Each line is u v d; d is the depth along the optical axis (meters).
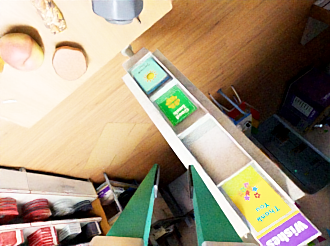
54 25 0.441
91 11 0.478
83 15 0.475
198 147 0.775
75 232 2.101
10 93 0.524
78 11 0.464
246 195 0.645
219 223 0.105
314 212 4.288
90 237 2.322
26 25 0.434
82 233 2.360
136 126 2.499
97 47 0.553
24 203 1.921
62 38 0.490
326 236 4.085
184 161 0.776
